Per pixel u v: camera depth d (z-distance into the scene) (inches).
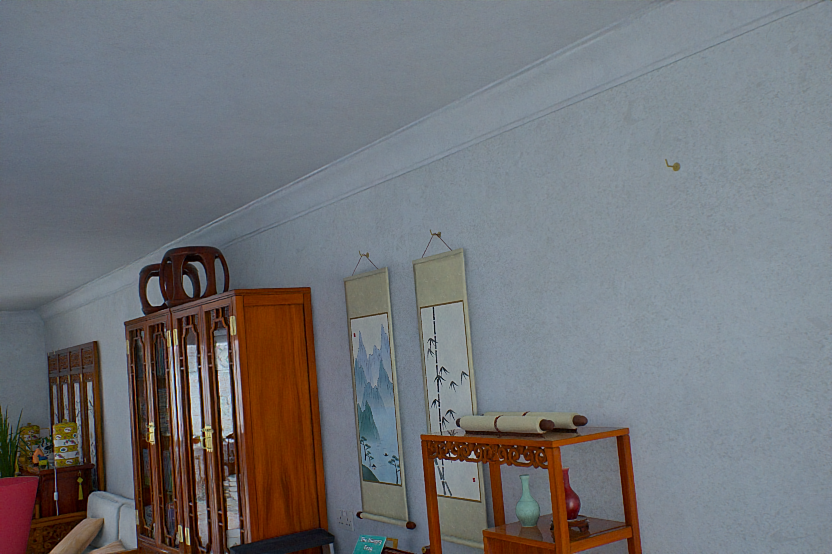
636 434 94.43
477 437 97.86
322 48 89.80
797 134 77.90
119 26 79.81
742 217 82.81
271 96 104.19
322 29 84.71
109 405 278.96
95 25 79.13
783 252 79.30
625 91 94.68
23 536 130.31
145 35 82.42
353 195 144.82
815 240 76.69
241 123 114.46
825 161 75.76
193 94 100.95
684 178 88.36
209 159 132.19
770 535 81.04
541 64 99.79
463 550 121.25
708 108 85.76
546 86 102.79
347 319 145.66
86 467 282.44
